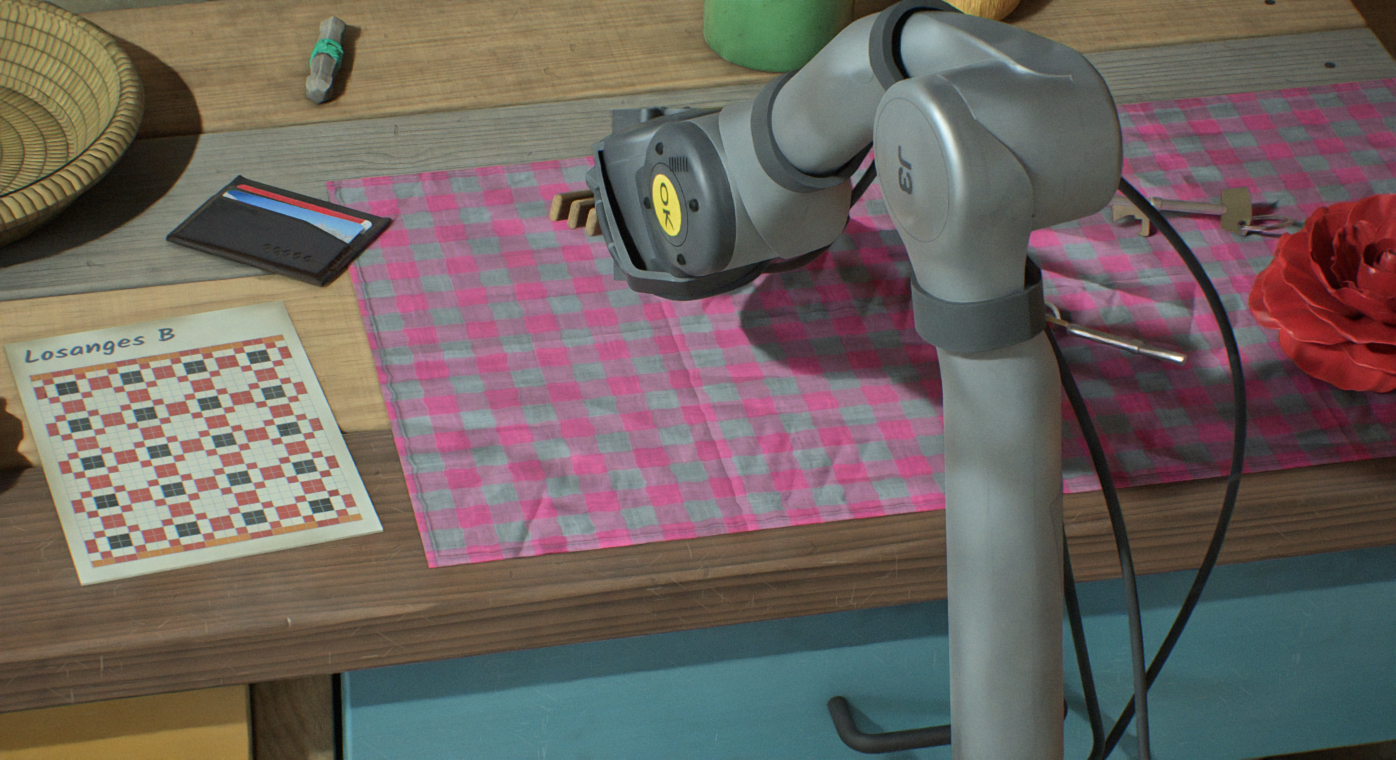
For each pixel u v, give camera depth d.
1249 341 1.947
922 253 1.360
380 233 2.011
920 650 1.856
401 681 1.793
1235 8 2.247
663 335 1.936
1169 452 1.863
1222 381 1.916
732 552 1.787
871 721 1.876
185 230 1.998
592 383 1.899
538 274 1.982
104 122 2.036
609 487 1.826
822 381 1.907
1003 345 1.369
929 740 1.839
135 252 1.991
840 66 1.424
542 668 1.808
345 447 1.847
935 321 1.370
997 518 1.406
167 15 2.204
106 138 1.994
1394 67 2.193
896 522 1.811
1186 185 2.074
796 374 1.911
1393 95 2.164
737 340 1.935
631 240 1.617
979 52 1.367
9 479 1.820
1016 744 1.450
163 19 2.200
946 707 1.882
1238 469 1.517
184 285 1.966
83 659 1.719
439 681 1.798
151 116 2.107
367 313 1.947
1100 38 2.212
